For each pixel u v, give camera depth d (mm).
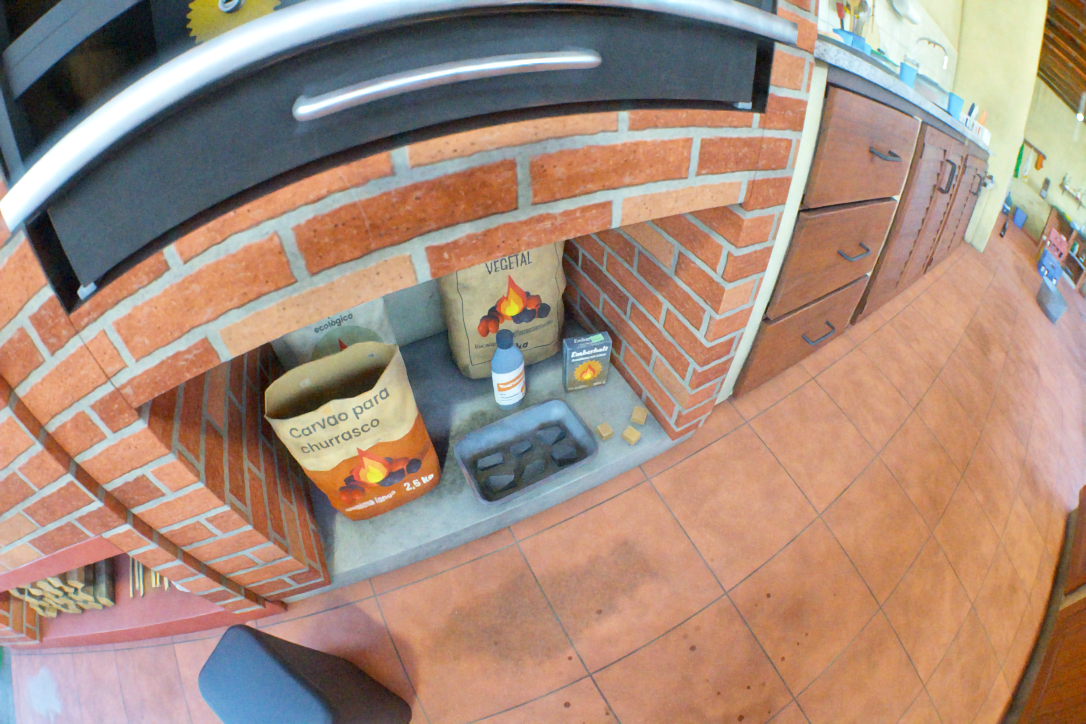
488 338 963
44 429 218
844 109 432
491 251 389
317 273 322
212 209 257
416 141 287
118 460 307
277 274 303
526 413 921
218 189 227
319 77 212
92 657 465
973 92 1240
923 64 1160
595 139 348
